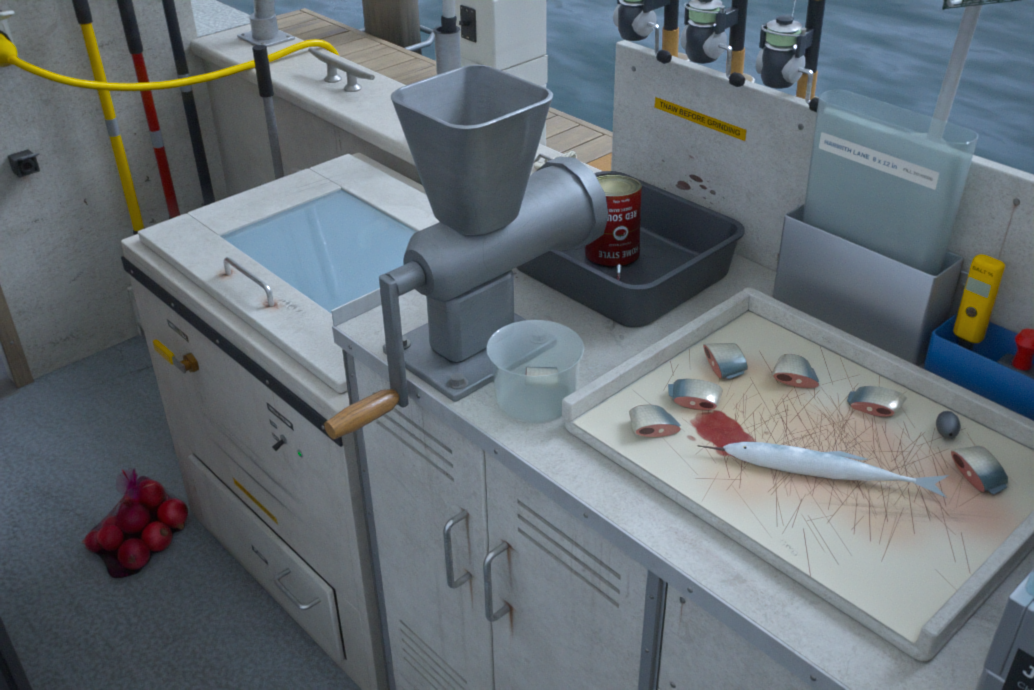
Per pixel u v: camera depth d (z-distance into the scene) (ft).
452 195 4.043
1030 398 4.065
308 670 6.832
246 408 6.178
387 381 4.690
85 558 7.653
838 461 3.804
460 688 5.498
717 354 4.352
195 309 6.139
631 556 3.738
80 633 7.099
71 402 9.140
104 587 7.427
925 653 3.224
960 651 3.284
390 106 7.830
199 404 6.799
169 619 7.187
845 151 4.302
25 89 8.319
